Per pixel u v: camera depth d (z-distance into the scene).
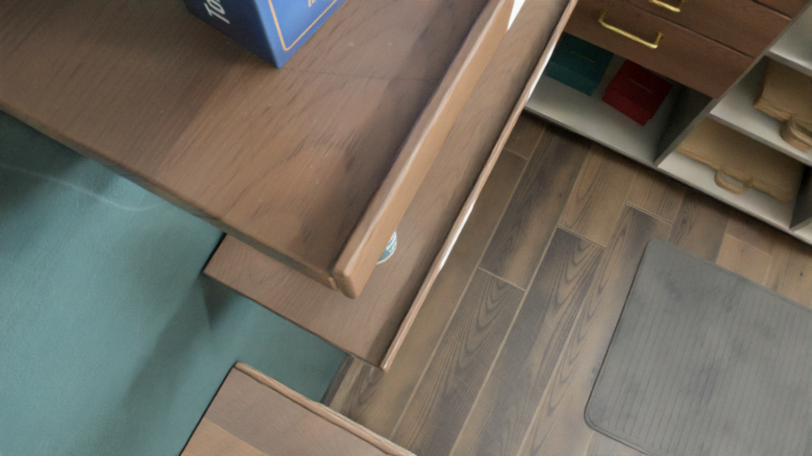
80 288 0.333
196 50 0.189
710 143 1.615
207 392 0.624
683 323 1.580
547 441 1.475
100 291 0.354
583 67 1.647
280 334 0.797
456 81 0.173
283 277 0.469
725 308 1.596
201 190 0.172
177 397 0.549
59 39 0.190
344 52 0.189
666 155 1.563
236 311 0.597
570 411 1.502
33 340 0.312
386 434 1.476
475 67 0.188
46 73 0.185
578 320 1.585
